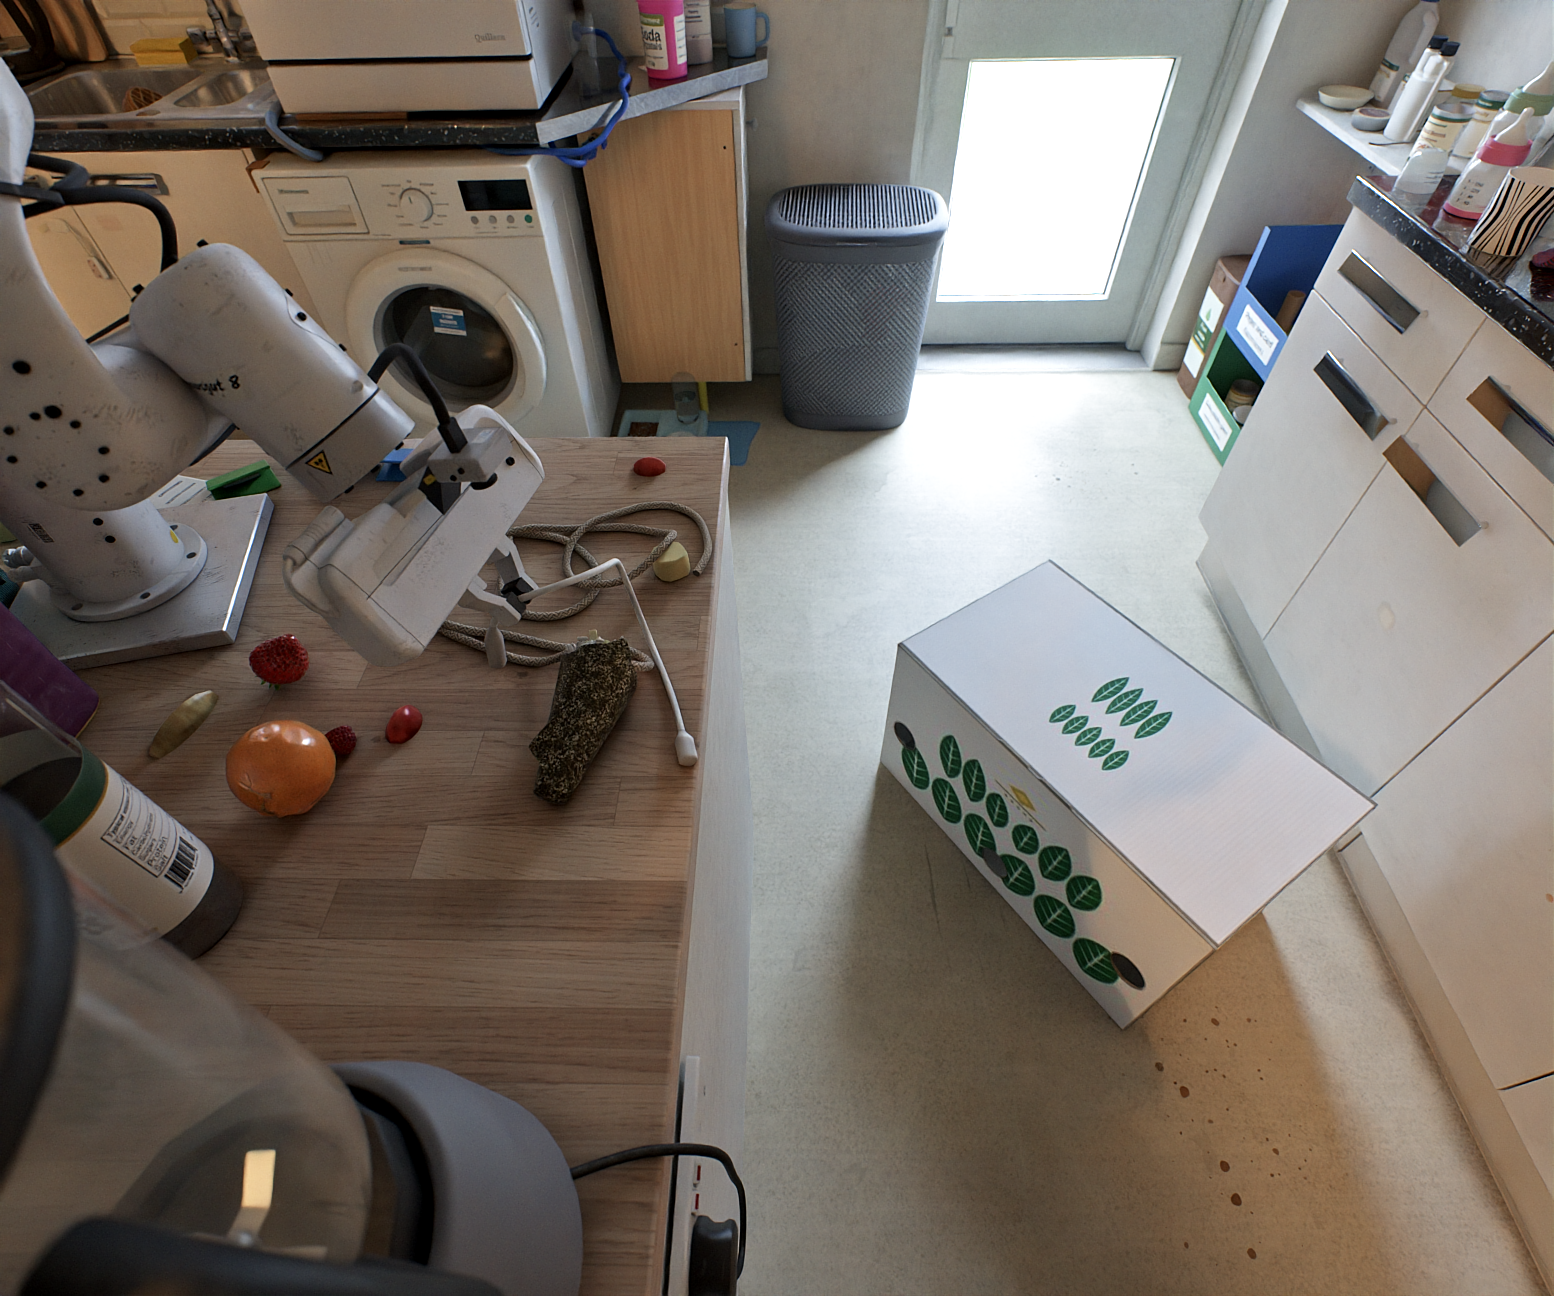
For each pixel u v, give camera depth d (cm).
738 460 236.9
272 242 183.7
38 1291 12.3
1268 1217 114.8
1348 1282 109.9
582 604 71.1
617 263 213.6
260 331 42.4
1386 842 131.9
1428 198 129.0
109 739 63.1
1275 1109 123.8
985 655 135.8
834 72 205.0
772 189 226.5
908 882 149.2
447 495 49.6
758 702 177.7
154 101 189.8
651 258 212.5
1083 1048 130.0
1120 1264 111.6
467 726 63.3
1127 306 266.7
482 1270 30.3
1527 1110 106.7
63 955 13.7
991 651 136.4
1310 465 151.1
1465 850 116.5
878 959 140.0
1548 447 100.9
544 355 196.0
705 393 247.9
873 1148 121.4
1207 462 232.3
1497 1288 109.2
